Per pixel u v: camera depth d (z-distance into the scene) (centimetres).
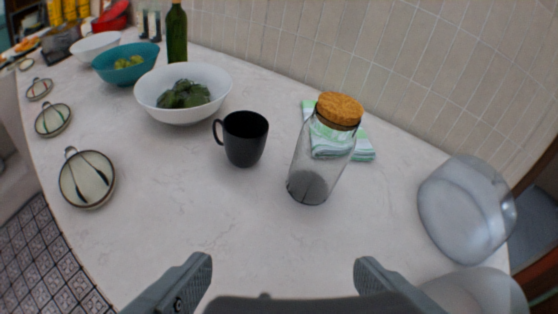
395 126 69.8
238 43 83.2
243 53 84.7
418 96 61.3
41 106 44.9
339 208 42.2
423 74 57.1
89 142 40.9
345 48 65.2
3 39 207.9
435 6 45.1
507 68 41.3
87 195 31.2
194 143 48.0
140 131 47.2
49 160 33.7
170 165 42.1
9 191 70.1
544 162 42.8
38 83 51.8
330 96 32.9
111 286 22.5
